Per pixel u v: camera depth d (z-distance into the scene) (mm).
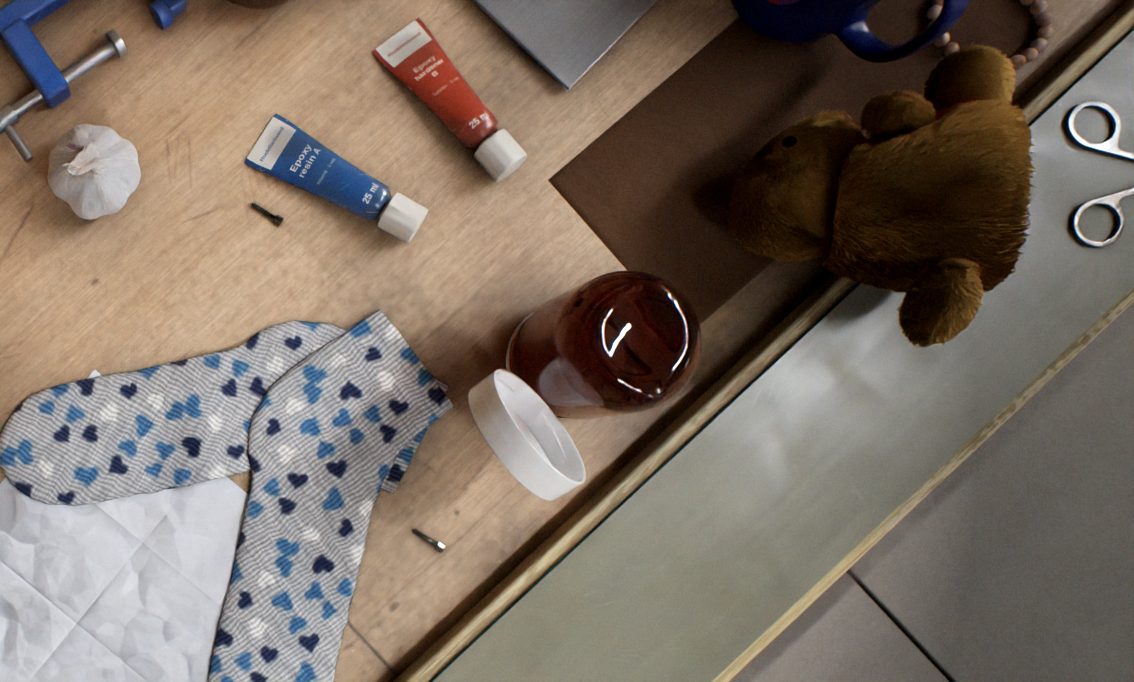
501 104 536
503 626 505
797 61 537
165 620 525
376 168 535
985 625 1420
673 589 506
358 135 536
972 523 1425
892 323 511
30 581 526
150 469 525
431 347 531
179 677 524
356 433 523
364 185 515
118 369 531
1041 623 1420
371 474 523
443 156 535
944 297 434
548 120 536
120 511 527
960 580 1422
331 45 538
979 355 510
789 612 508
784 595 505
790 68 537
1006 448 1429
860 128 489
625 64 537
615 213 534
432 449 529
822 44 537
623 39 538
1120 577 1422
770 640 508
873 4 500
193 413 523
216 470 522
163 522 527
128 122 536
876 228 453
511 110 536
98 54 525
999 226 423
